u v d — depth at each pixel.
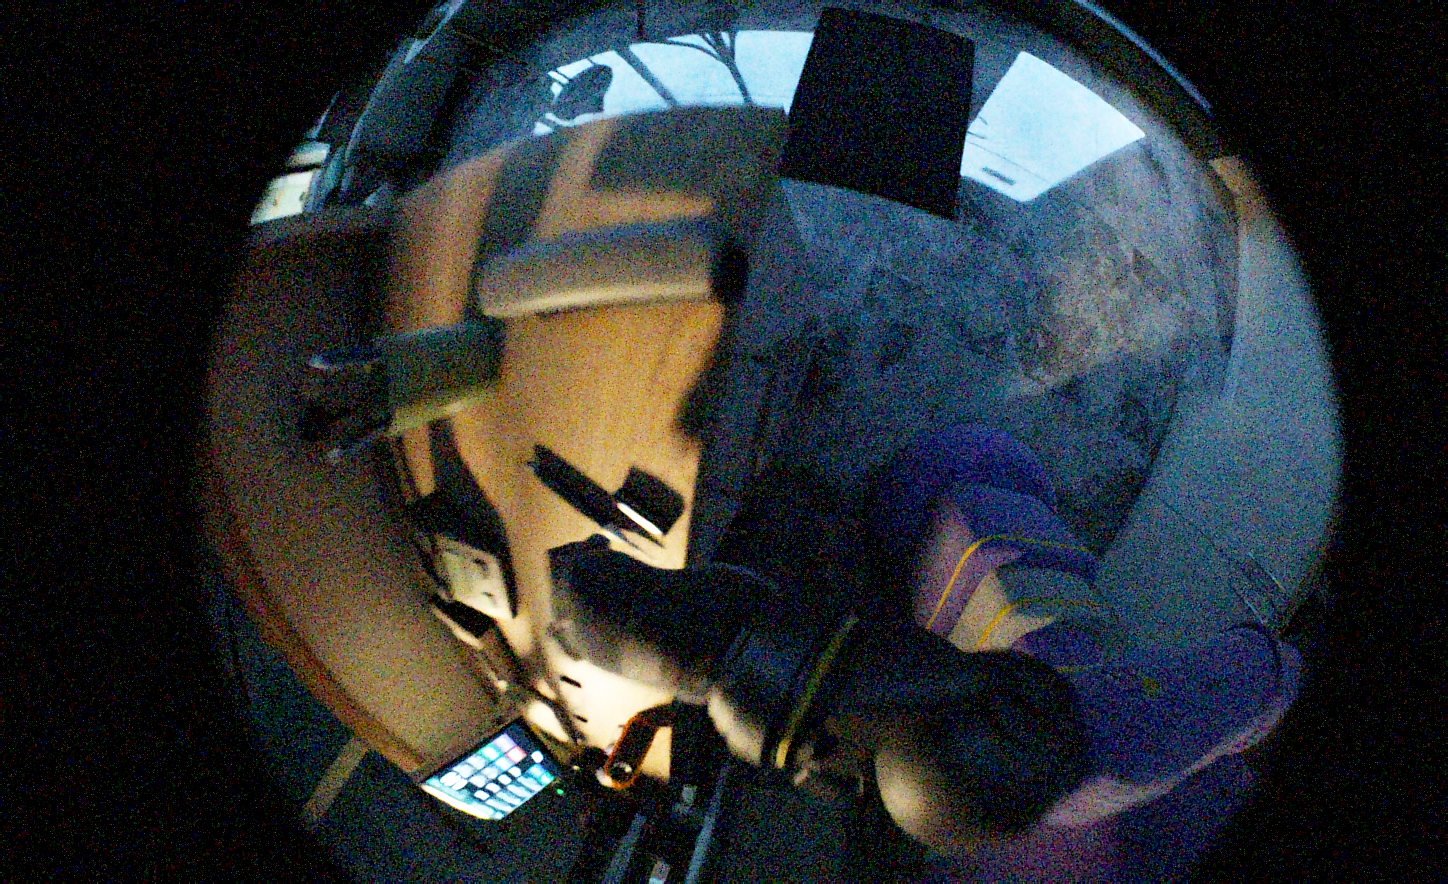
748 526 1.107
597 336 0.181
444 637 0.522
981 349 0.747
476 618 0.382
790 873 1.567
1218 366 0.448
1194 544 0.442
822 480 0.991
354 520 0.285
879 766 0.079
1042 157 0.442
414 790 0.903
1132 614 0.622
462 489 0.273
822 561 1.110
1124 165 0.320
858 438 0.919
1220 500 0.362
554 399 0.205
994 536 0.511
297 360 0.114
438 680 0.487
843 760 0.086
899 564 0.852
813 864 1.657
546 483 0.224
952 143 0.507
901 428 0.883
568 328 0.182
